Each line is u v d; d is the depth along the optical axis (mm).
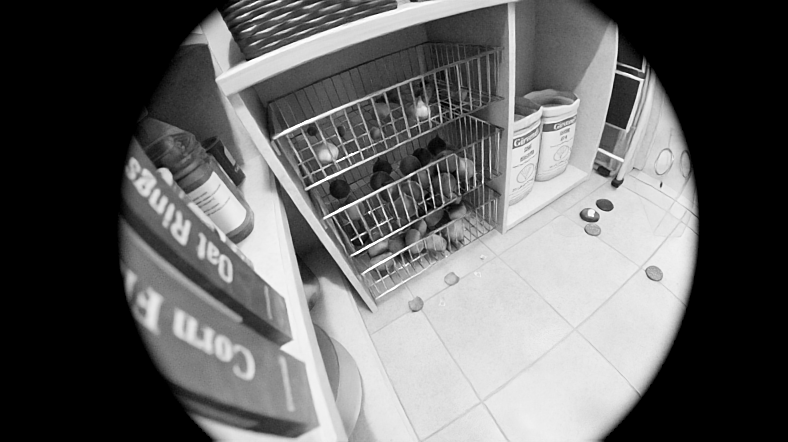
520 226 972
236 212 403
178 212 187
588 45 751
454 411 606
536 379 612
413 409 630
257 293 257
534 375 620
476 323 755
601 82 786
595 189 1014
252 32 358
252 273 270
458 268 904
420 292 871
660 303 642
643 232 819
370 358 654
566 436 503
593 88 825
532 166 910
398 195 750
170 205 180
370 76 727
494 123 695
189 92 536
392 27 388
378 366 635
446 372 678
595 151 953
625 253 786
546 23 839
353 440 524
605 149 1069
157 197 166
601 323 661
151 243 150
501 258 893
